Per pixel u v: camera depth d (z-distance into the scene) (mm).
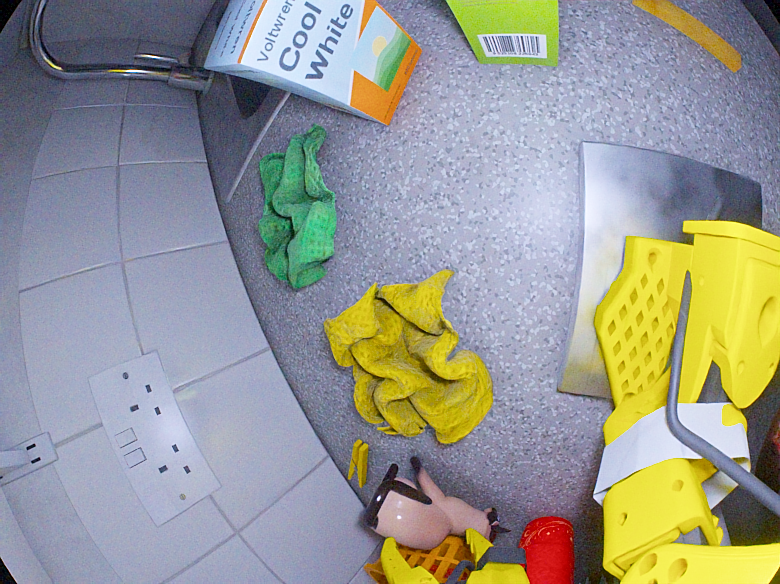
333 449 288
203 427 201
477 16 76
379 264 193
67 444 78
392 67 128
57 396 86
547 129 114
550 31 70
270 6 57
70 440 83
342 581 205
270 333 298
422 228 169
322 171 202
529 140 121
